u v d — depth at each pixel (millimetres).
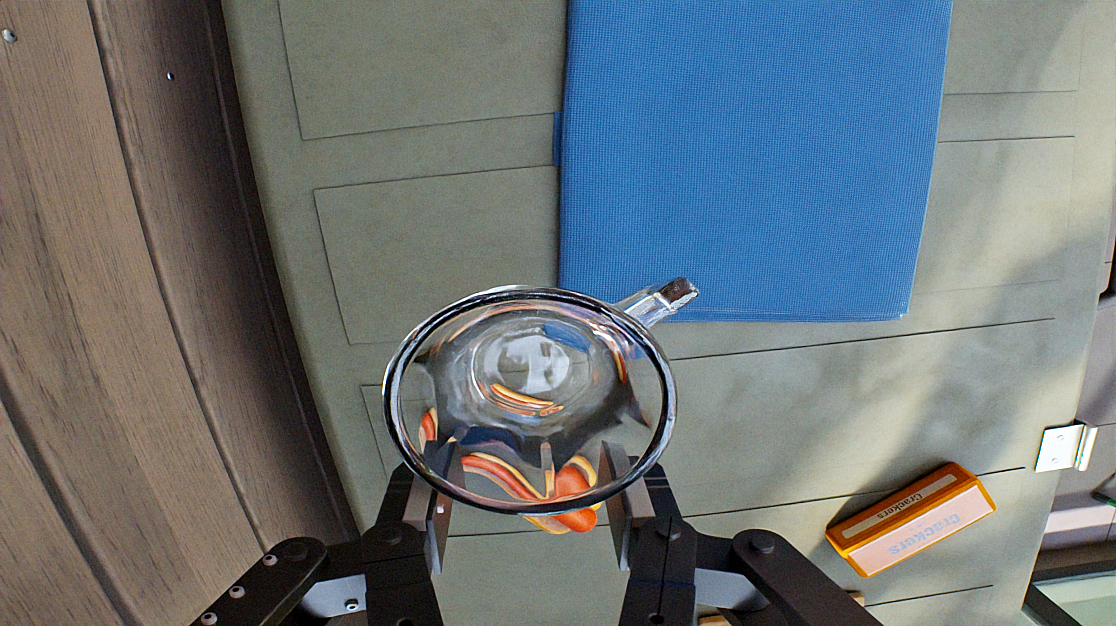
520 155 319
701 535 128
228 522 343
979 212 329
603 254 329
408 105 308
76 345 247
